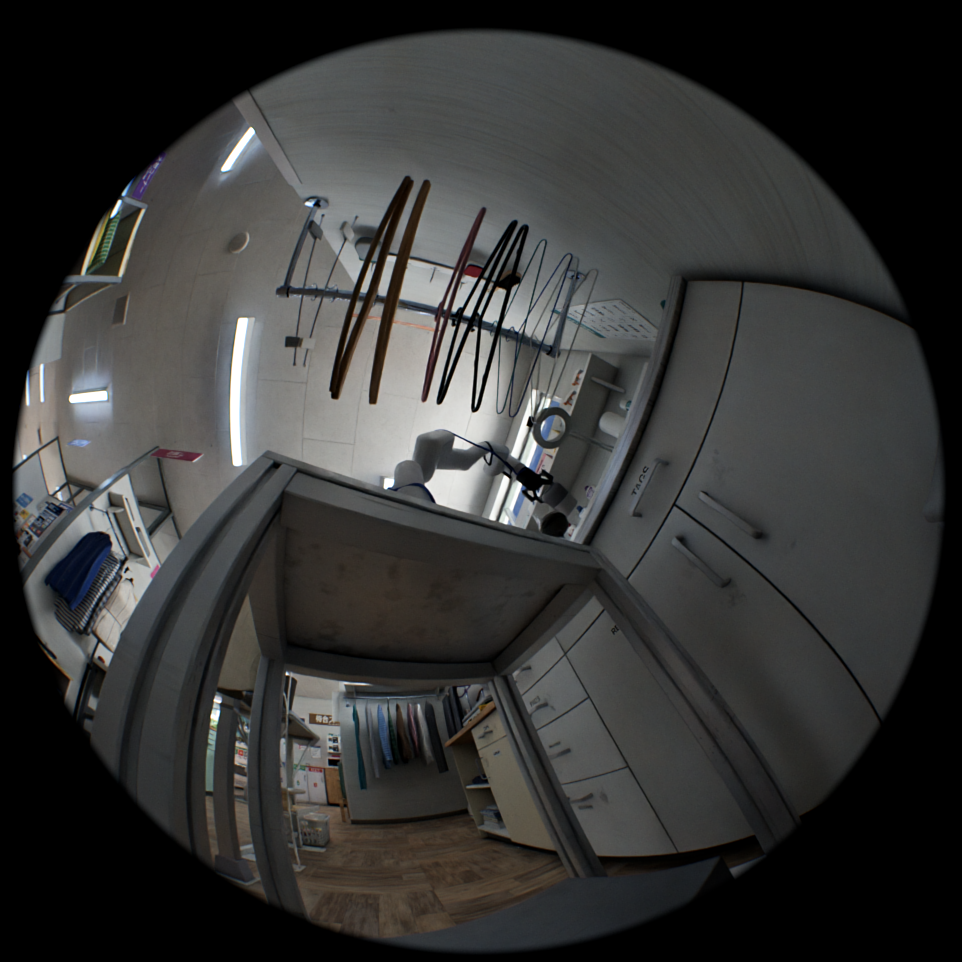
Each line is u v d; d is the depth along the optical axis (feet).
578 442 4.348
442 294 3.486
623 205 0.665
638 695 1.099
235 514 0.405
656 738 0.848
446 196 0.970
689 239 0.652
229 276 3.035
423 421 6.745
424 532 0.718
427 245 1.784
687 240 0.670
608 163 0.410
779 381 0.603
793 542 0.553
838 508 0.351
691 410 1.116
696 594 0.984
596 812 0.835
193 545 0.266
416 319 5.398
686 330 1.078
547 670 1.937
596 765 1.106
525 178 0.693
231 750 0.992
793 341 0.472
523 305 3.138
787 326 0.476
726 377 0.888
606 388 3.973
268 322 4.193
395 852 1.304
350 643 1.076
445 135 0.407
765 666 0.507
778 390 0.617
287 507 0.563
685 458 1.157
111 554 1.605
